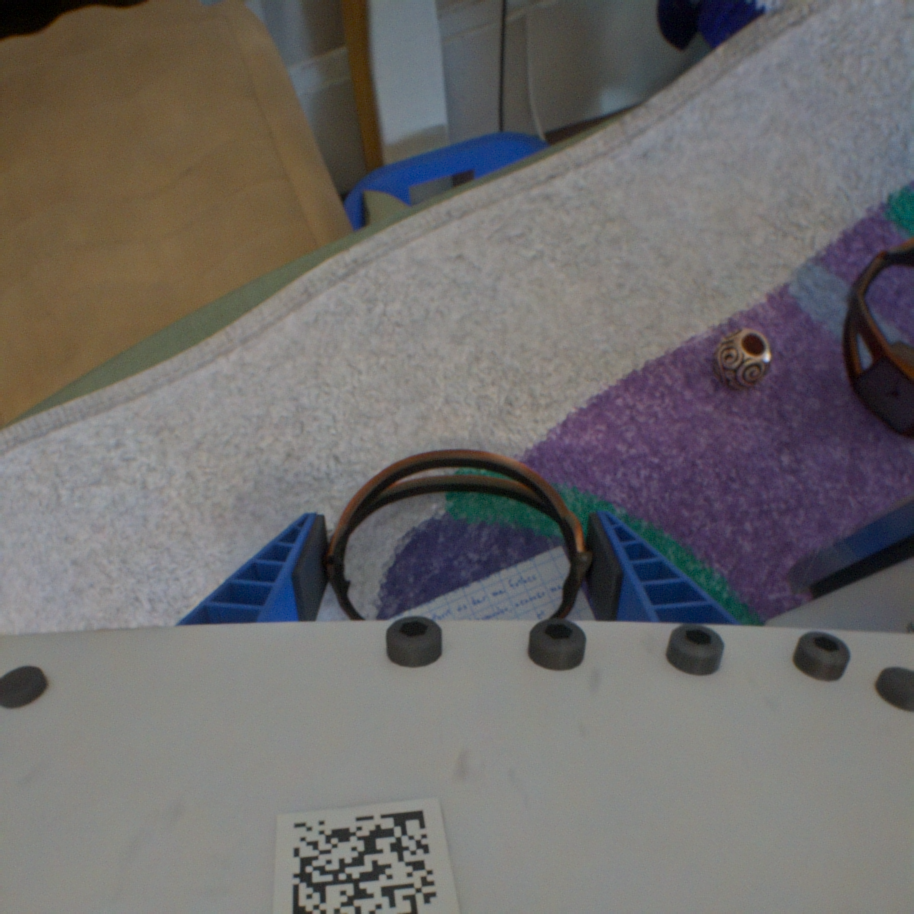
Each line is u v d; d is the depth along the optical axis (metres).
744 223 0.161
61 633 0.076
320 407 0.167
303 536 0.143
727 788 0.052
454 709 0.062
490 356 0.165
